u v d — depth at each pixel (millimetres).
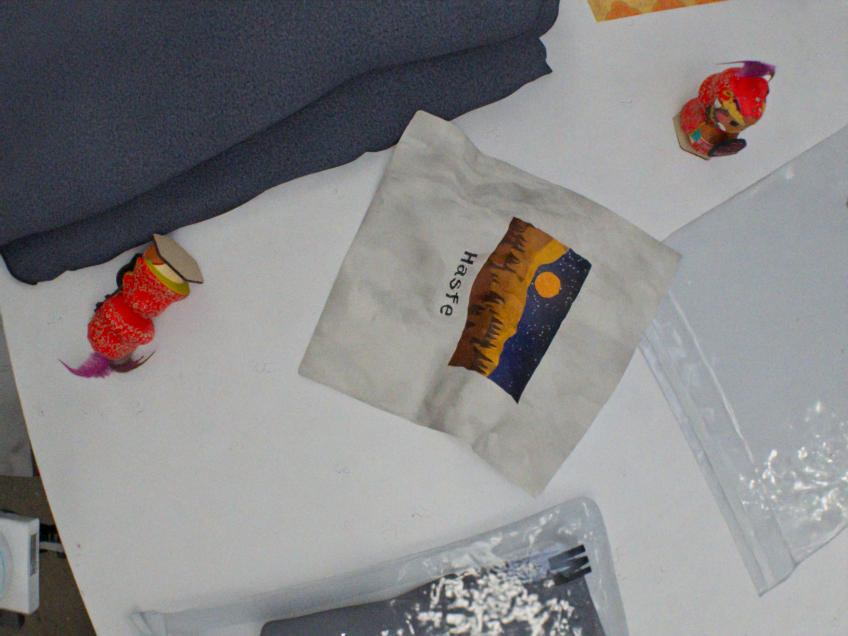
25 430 843
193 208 640
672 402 653
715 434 650
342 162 642
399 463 648
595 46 681
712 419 651
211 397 653
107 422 650
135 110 583
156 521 643
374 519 644
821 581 637
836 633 632
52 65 569
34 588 553
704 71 679
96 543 641
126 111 583
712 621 635
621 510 645
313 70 559
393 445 650
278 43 552
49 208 594
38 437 649
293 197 667
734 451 649
